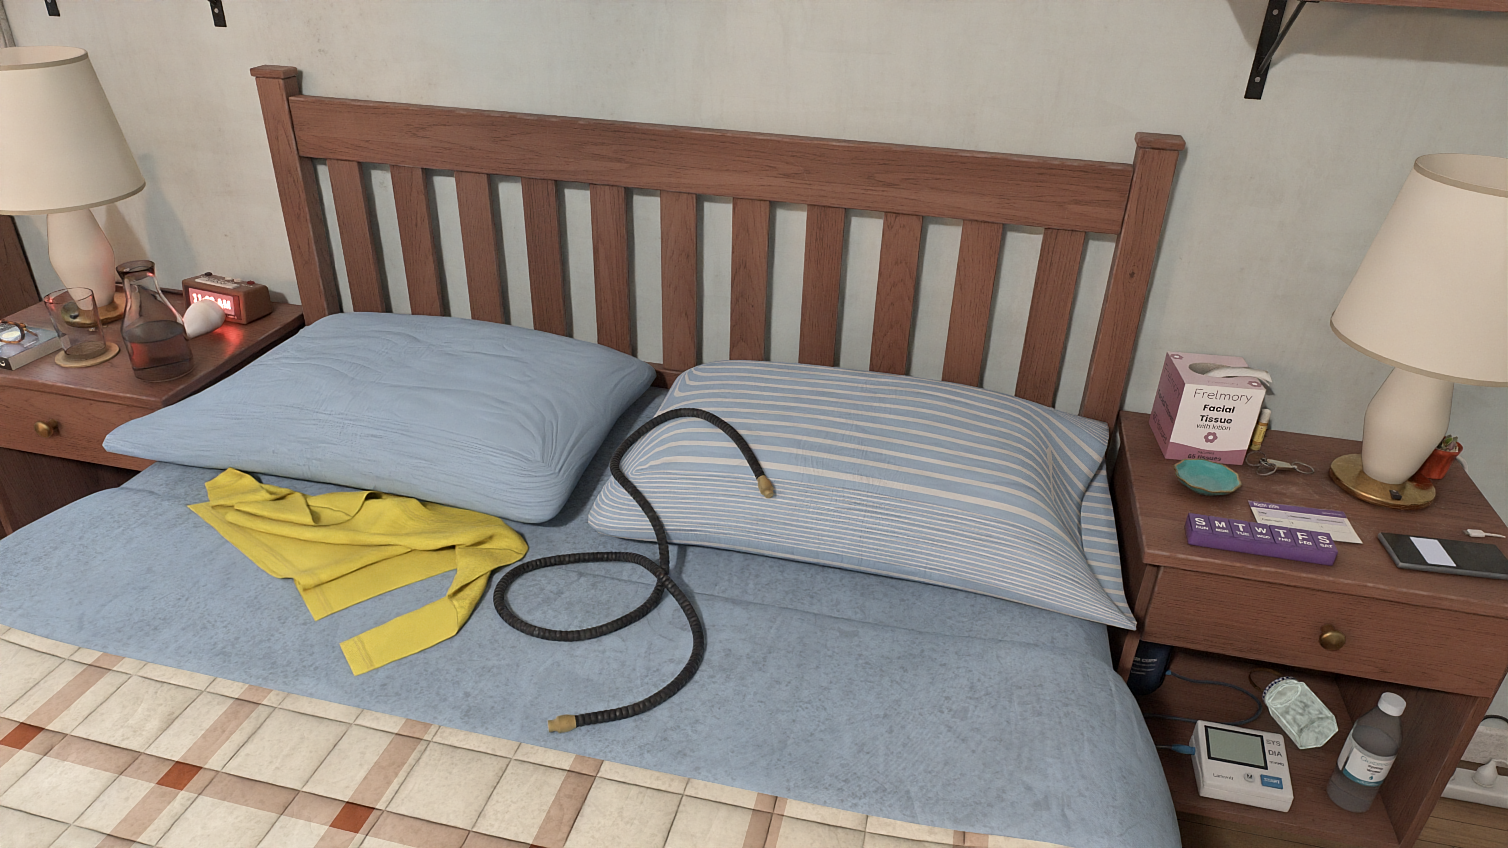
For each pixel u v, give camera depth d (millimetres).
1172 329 1555
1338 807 1514
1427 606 1231
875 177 1498
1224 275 1497
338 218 1758
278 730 1027
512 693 1078
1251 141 1402
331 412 1387
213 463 1410
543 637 1144
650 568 1232
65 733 1013
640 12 1512
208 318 1744
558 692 1081
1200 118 1403
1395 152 1366
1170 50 1371
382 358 1501
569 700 1071
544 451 1362
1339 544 1307
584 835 927
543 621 1179
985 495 1245
